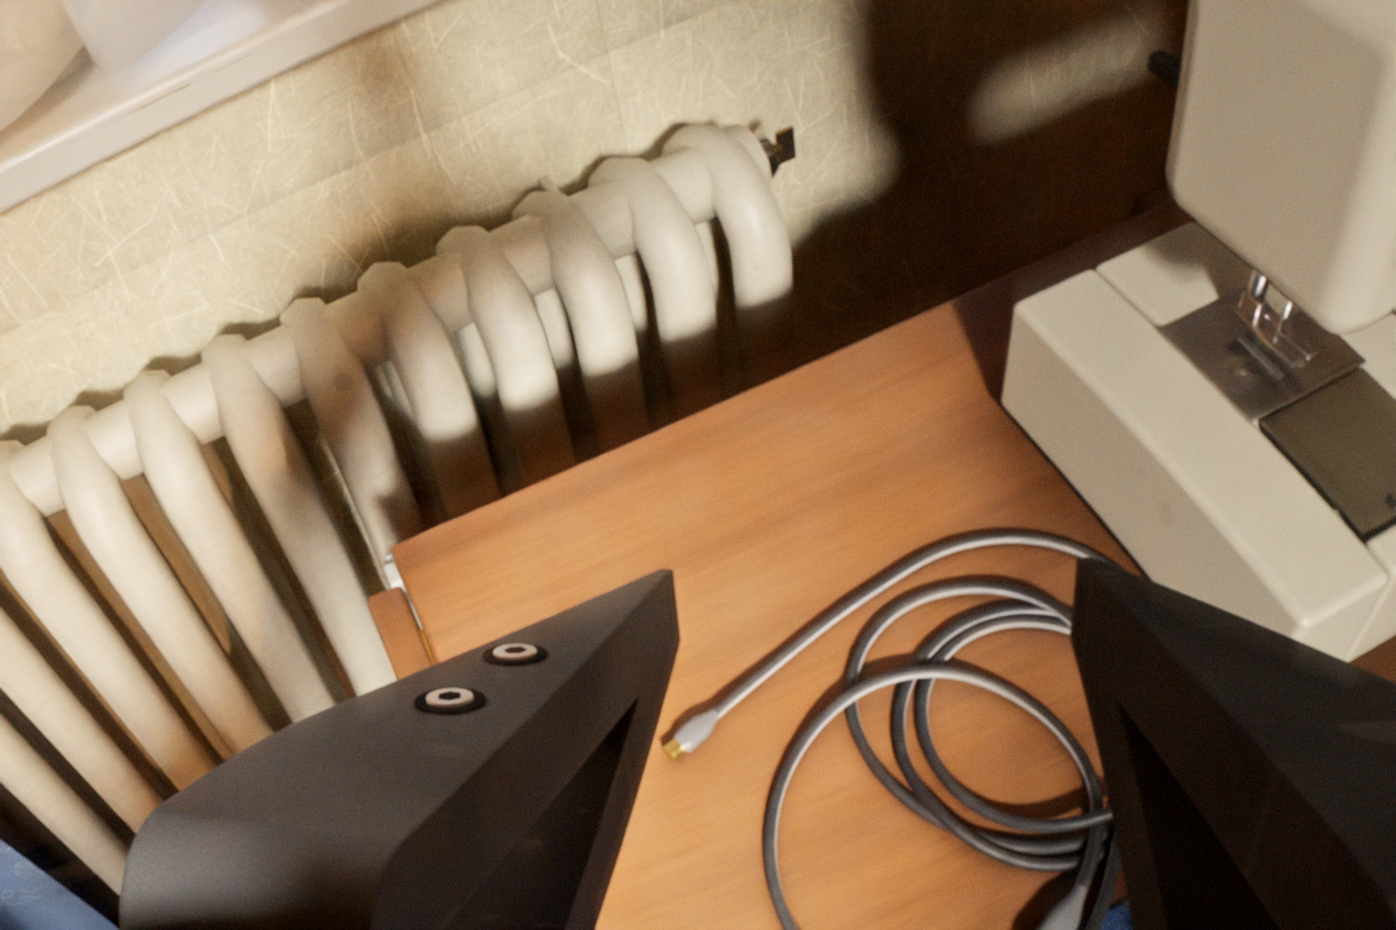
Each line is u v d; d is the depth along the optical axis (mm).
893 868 384
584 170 830
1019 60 763
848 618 443
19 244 838
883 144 821
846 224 879
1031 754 376
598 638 108
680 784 445
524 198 845
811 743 425
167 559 975
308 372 770
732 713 449
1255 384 329
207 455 902
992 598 414
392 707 100
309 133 794
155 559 850
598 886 112
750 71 772
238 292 887
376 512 826
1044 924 335
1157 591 85
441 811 81
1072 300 389
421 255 877
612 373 751
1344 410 304
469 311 751
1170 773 81
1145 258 379
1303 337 325
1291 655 66
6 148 696
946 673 402
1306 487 303
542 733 95
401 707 100
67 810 1059
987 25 741
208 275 874
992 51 758
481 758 87
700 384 764
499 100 783
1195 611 78
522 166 824
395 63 758
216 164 806
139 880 85
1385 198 217
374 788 85
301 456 798
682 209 695
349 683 1262
